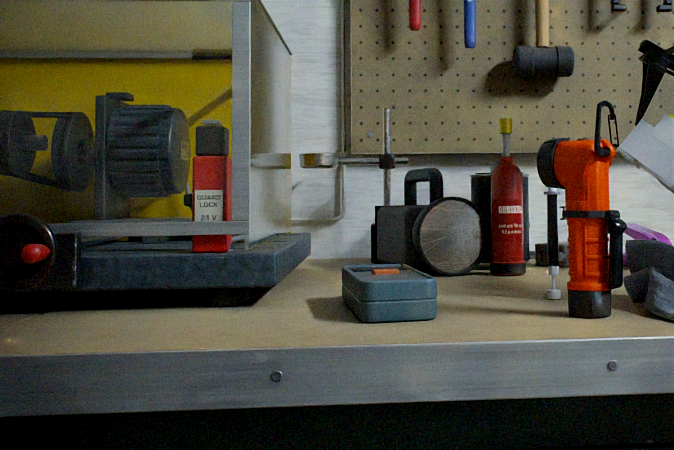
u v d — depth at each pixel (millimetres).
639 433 595
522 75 1265
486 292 809
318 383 530
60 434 560
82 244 793
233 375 526
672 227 1339
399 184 1303
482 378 540
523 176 1051
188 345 540
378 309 621
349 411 578
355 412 578
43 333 596
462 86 1295
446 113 1290
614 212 637
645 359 550
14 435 557
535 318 637
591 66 1316
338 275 1000
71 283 687
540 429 589
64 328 618
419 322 625
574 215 639
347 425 577
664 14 1332
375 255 1136
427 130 1286
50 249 654
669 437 597
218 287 711
